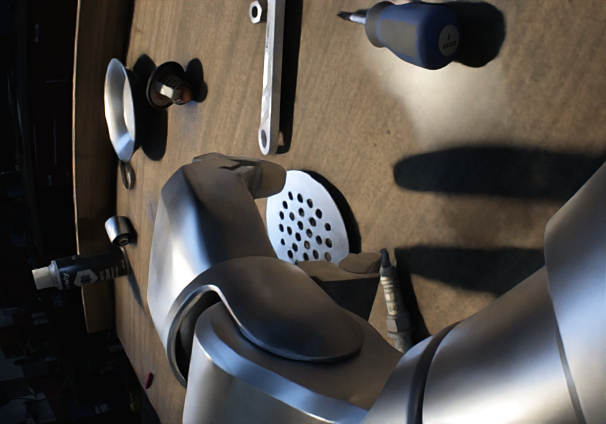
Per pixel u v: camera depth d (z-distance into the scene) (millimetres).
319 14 351
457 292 279
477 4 244
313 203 375
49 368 4871
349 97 338
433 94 279
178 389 811
